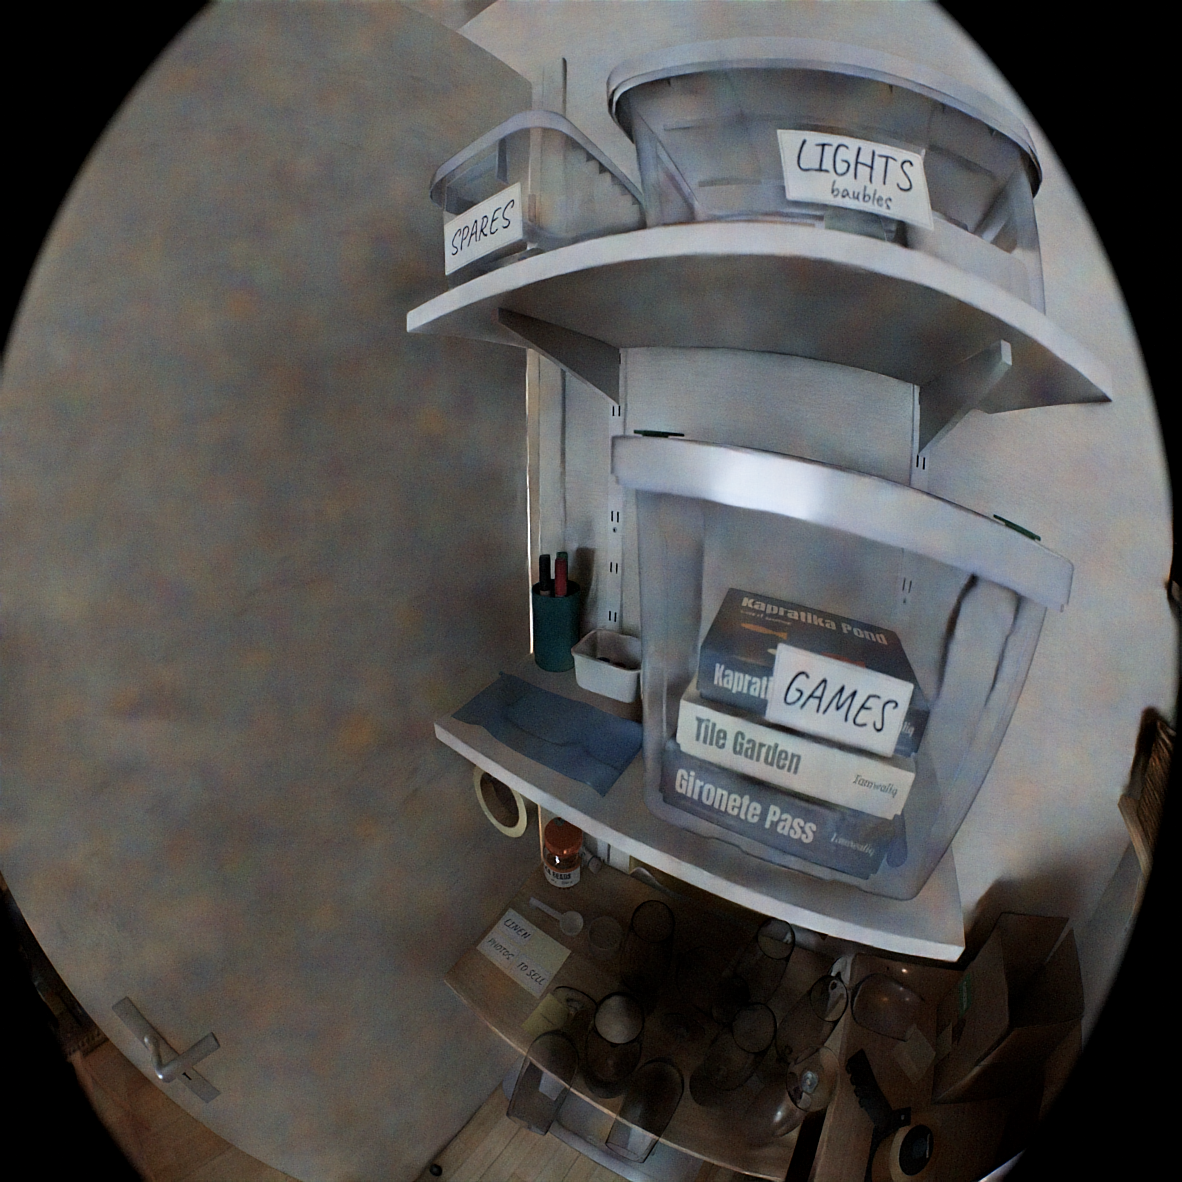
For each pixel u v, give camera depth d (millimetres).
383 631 461
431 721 553
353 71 190
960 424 287
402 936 540
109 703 163
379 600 449
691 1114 373
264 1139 234
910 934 207
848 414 384
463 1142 736
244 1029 268
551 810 410
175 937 206
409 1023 563
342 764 428
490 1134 775
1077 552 177
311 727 386
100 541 144
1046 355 73
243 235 192
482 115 365
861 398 368
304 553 353
